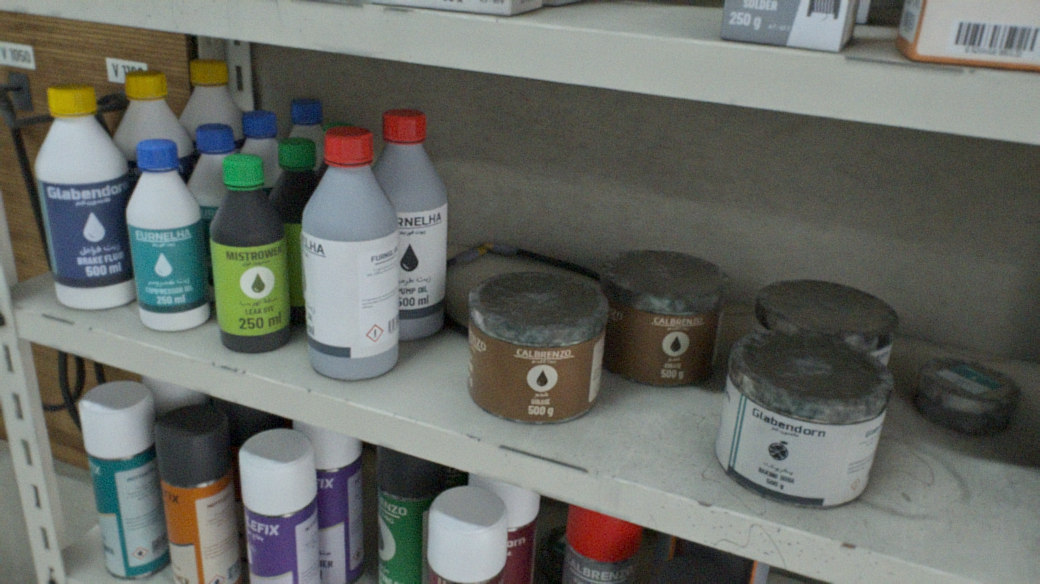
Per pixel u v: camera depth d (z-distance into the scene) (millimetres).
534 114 873
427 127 925
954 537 535
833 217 795
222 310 688
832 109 440
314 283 641
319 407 654
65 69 1054
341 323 645
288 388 660
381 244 632
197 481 787
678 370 680
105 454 816
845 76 432
